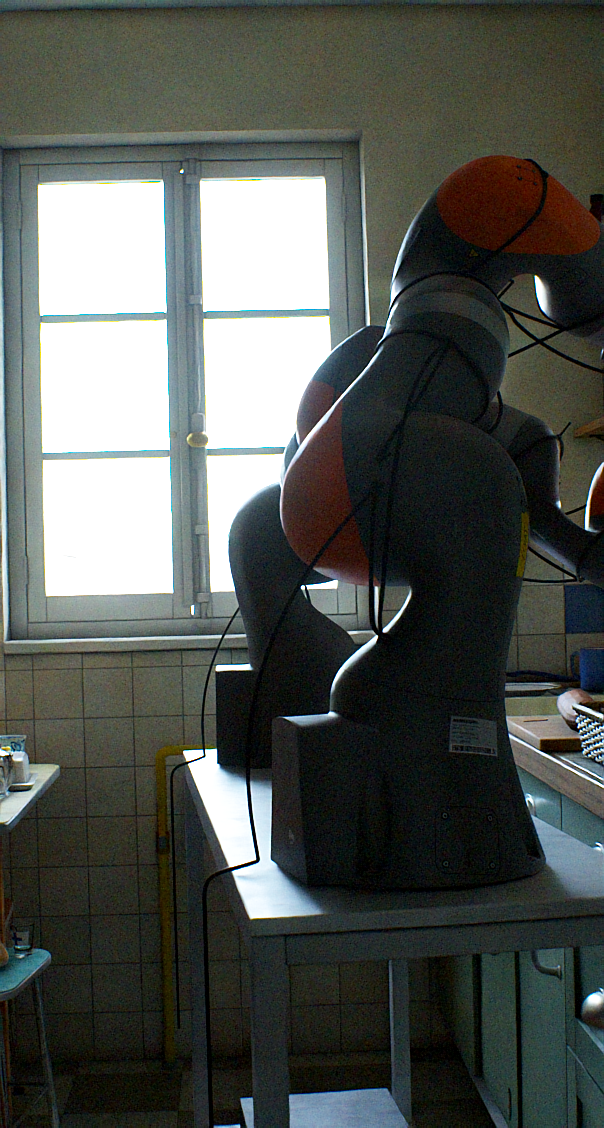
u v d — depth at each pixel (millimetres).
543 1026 2220
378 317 3411
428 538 1295
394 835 1267
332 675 2134
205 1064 2323
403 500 1295
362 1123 2074
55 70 3406
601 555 1670
